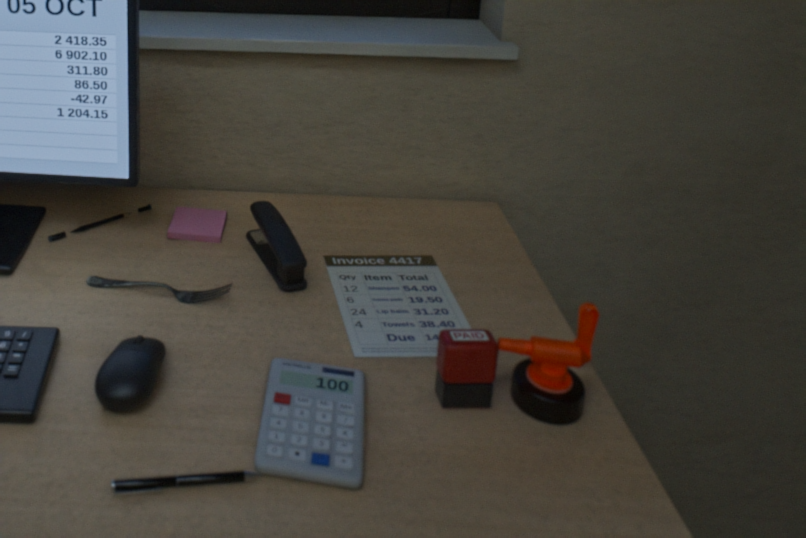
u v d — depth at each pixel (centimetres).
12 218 121.5
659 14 121.9
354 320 100.9
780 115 124.5
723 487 141.4
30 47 109.6
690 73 123.8
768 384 135.9
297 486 77.1
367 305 103.9
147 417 85.3
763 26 121.4
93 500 75.4
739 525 143.1
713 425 138.5
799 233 129.0
